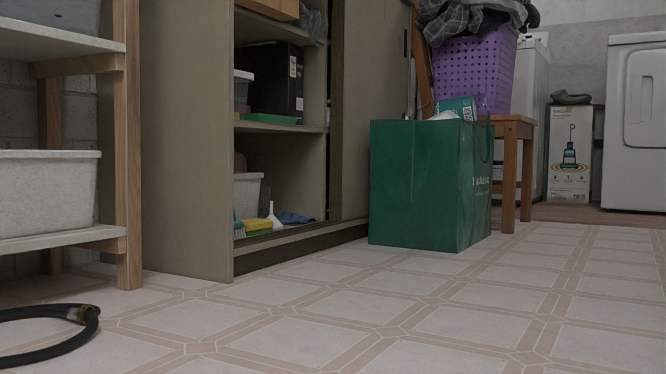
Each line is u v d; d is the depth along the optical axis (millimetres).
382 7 1887
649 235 2027
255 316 978
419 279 1279
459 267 1418
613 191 2784
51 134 1253
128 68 1110
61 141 1276
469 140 1663
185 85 1243
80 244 1174
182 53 1242
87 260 1405
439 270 1379
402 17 2052
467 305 1066
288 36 1581
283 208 1792
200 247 1246
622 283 1265
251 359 777
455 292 1164
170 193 1285
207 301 1071
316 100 1708
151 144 1308
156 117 1294
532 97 2966
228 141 1189
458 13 2004
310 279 1265
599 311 1037
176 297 1096
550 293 1166
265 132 1720
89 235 1047
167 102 1274
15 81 1217
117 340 847
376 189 1724
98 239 1066
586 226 2257
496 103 2084
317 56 1697
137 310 1005
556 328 933
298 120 1703
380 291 1164
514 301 1099
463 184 1622
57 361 761
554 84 3637
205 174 1227
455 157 1593
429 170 1636
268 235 1381
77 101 1353
